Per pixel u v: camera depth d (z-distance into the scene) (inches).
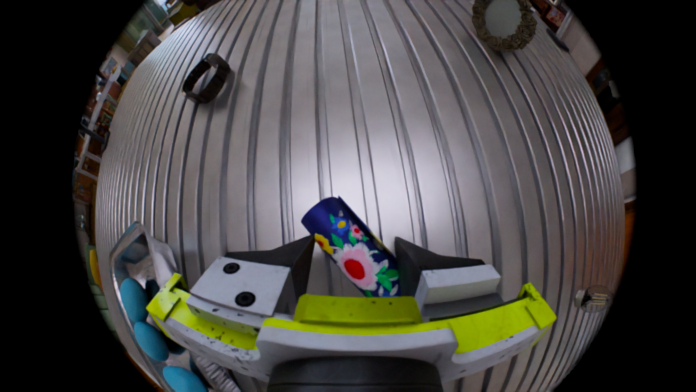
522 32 5.14
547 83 7.09
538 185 6.22
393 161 6.71
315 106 7.42
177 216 6.97
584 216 5.57
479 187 6.31
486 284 2.95
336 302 2.09
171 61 10.36
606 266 4.24
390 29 8.16
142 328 4.08
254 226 7.09
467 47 7.70
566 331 4.13
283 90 7.76
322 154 7.46
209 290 2.43
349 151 6.90
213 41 9.60
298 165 6.93
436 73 7.39
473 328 2.41
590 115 6.47
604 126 6.15
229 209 6.81
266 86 7.86
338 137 7.03
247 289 2.65
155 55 11.97
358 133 7.53
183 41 11.01
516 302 2.69
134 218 7.26
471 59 7.51
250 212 6.95
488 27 7.07
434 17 8.34
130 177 7.95
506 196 6.16
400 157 6.73
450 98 7.09
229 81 8.24
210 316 2.13
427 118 6.96
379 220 6.39
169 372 3.46
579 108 6.68
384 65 8.17
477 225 6.06
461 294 2.99
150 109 9.03
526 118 6.71
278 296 2.63
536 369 3.92
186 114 8.15
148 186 7.53
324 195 7.14
